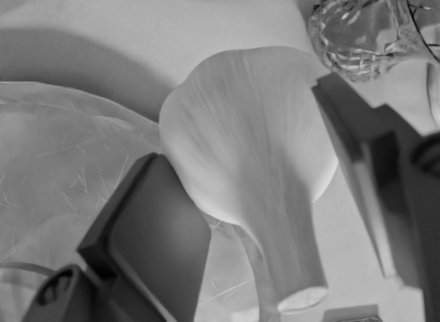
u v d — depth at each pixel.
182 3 0.166
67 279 0.054
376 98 0.194
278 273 0.065
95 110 0.160
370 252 0.213
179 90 0.089
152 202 0.074
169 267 0.070
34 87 0.147
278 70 0.079
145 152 0.173
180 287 0.071
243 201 0.078
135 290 0.060
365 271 0.215
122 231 0.060
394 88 0.195
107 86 0.166
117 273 0.057
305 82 0.080
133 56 0.166
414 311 0.235
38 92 0.150
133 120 0.160
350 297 0.217
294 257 0.065
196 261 0.082
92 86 0.165
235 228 0.188
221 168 0.080
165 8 0.164
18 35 0.153
